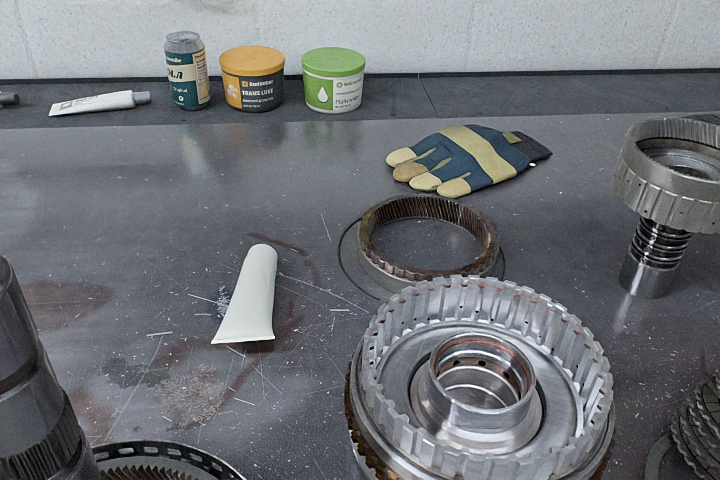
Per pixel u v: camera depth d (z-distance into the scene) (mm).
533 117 1101
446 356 435
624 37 1241
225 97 1127
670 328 690
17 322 238
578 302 719
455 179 895
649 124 683
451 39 1198
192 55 1014
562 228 835
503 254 780
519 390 426
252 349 643
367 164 950
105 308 683
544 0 1176
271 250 722
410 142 1011
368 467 387
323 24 1149
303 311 690
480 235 785
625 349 662
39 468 272
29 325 247
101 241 776
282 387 605
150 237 786
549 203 882
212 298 702
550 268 766
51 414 269
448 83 1214
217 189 880
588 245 806
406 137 1024
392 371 441
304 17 1137
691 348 667
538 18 1195
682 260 789
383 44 1187
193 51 1012
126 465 463
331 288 722
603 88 1222
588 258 785
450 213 821
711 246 814
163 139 989
